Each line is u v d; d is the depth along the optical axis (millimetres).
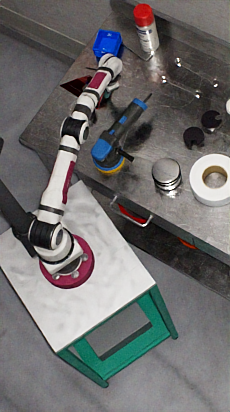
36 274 2386
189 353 3071
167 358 3079
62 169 2086
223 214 2313
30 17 3397
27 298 2362
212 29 2548
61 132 2101
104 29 2634
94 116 2507
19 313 3256
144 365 3084
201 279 2950
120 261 2355
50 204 2071
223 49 2435
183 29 2475
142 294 2328
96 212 2428
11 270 2405
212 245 2284
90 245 2391
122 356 2962
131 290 2315
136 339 2978
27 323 3234
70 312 2322
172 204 2353
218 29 2525
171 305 3157
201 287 3163
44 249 2129
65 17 3175
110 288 2329
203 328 3099
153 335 2972
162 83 2515
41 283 2372
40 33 3480
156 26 2568
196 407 2986
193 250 2998
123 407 3036
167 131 2447
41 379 3135
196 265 2974
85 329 2295
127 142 2457
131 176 2411
